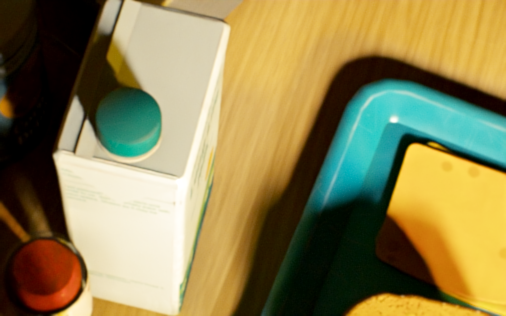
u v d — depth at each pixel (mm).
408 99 759
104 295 686
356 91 773
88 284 612
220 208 728
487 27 805
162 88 551
